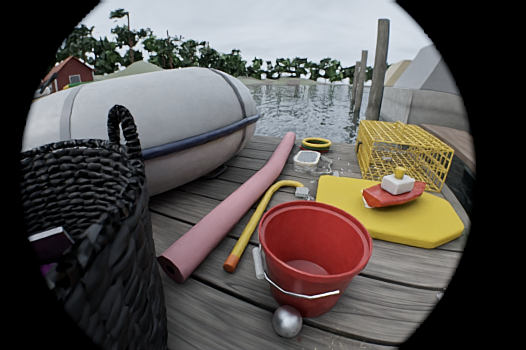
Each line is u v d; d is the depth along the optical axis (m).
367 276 0.351
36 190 0.291
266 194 0.580
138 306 0.141
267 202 0.556
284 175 0.747
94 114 0.371
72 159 0.294
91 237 0.094
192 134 0.472
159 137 0.426
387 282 0.338
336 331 0.268
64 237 0.226
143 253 0.159
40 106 0.368
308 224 0.356
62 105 0.365
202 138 0.477
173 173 0.488
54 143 0.282
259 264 0.286
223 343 0.255
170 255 0.328
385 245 0.409
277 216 0.336
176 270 0.324
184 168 0.501
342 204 0.509
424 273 0.331
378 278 0.343
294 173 0.760
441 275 0.316
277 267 0.248
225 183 0.699
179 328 0.273
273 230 0.335
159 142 0.428
